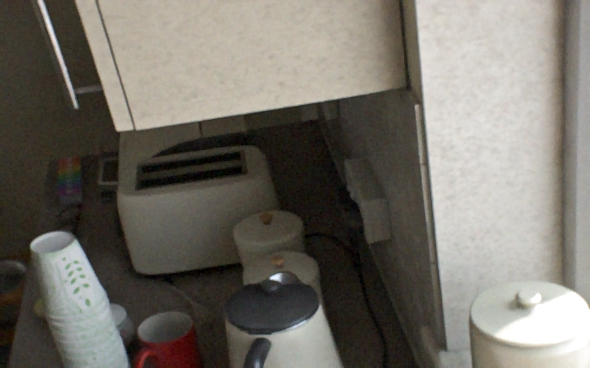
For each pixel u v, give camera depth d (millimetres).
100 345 1292
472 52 974
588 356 1012
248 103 1042
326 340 1251
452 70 982
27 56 2671
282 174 1985
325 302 1572
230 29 992
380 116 1268
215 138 1748
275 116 2868
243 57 1011
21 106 2750
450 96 998
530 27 967
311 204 1860
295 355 1217
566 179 1062
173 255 1660
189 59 1005
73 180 2024
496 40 970
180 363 1411
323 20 1000
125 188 1631
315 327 1225
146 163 1704
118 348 1326
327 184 1923
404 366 1410
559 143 1047
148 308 1619
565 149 1044
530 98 1012
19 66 2684
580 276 1108
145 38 987
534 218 1100
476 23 957
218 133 1762
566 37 972
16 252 3019
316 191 1904
